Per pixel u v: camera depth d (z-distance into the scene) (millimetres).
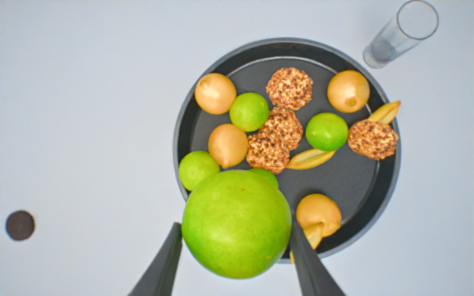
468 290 462
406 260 471
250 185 160
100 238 506
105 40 525
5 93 533
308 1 505
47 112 525
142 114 513
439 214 472
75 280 505
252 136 471
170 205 501
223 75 498
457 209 471
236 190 156
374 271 474
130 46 522
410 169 479
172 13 520
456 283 464
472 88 479
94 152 515
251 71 502
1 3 544
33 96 529
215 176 169
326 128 430
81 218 510
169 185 503
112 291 500
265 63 501
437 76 484
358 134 450
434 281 467
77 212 511
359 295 473
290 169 488
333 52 462
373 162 480
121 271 501
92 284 503
